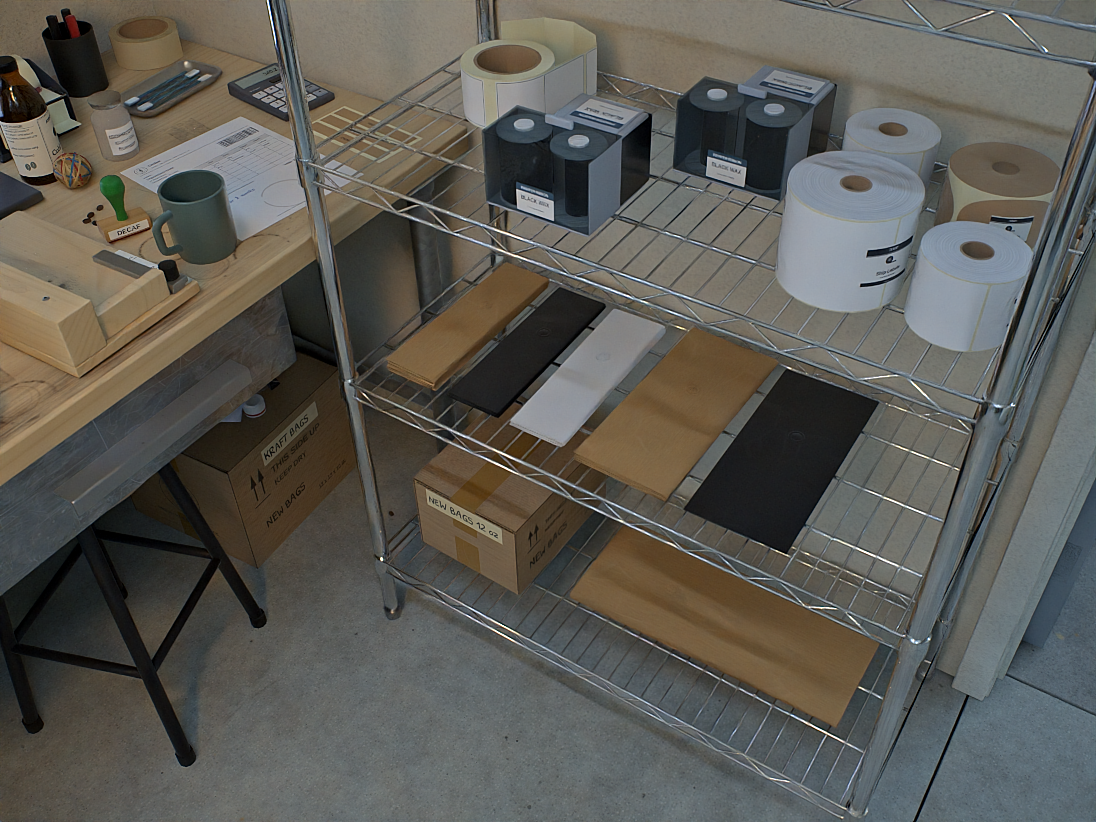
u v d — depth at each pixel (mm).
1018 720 1736
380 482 2149
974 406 1455
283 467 1961
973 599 1660
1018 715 1743
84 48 1695
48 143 1508
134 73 1799
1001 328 1002
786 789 1515
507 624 1891
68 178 1500
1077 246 1221
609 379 1512
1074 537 1654
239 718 1763
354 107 1697
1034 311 886
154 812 1646
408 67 1669
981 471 1011
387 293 2034
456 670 1823
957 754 1694
